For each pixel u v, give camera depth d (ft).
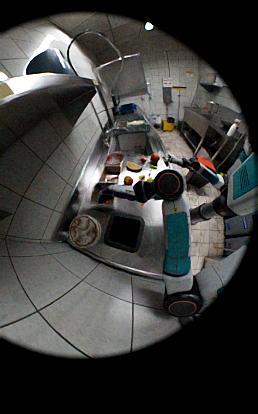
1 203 0.692
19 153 0.835
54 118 1.166
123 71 1.240
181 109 2.684
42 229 1.221
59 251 1.161
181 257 0.192
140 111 3.748
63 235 1.574
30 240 1.008
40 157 1.115
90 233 1.357
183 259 0.176
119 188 0.715
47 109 0.599
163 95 2.770
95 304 0.267
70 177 1.749
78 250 1.501
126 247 1.094
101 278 0.685
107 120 3.497
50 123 1.132
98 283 0.576
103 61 2.140
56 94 0.345
